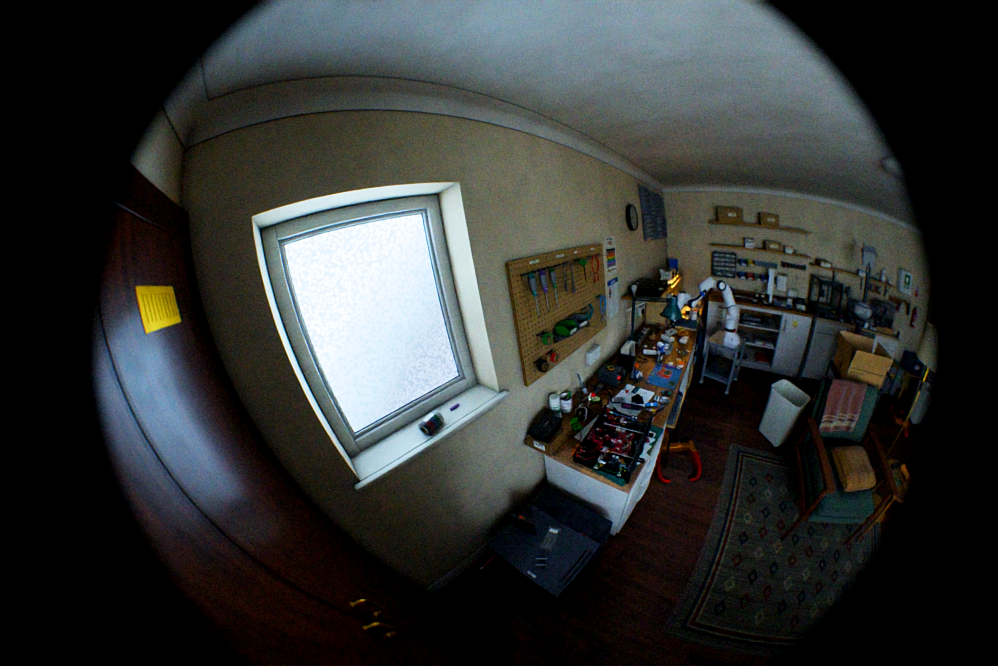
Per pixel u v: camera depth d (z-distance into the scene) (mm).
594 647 598
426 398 1074
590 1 200
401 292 932
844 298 1344
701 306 2800
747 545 793
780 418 1314
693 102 612
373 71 379
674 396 1411
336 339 773
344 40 210
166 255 144
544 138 1073
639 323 2533
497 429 1180
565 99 763
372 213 754
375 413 919
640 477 1098
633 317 1934
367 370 877
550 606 899
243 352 419
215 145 200
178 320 191
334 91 377
